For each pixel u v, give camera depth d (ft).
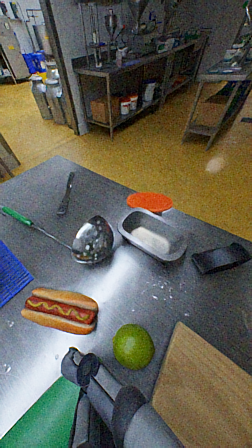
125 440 0.255
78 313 0.926
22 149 8.532
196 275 1.185
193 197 5.738
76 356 0.396
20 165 7.545
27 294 1.148
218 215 5.154
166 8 9.602
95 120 8.774
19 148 8.606
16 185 1.971
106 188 1.880
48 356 0.934
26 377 0.890
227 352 0.920
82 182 1.972
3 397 0.855
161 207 1.322
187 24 13.285
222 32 12.999
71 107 8.319
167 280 1.168
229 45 13.140
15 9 16.239
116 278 1.190
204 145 8.059
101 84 9.178
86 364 0.363
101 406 0.304
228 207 5.355
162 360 0.902
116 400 0.297
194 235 1.409
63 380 0.701
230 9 12.295
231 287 1.128
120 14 8.416
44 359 0.927
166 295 1.104
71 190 1.880
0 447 0.621
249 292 1.107
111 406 0.295
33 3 17.403
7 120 11.105
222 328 0.985
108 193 1.821
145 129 9.635
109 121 8.030
